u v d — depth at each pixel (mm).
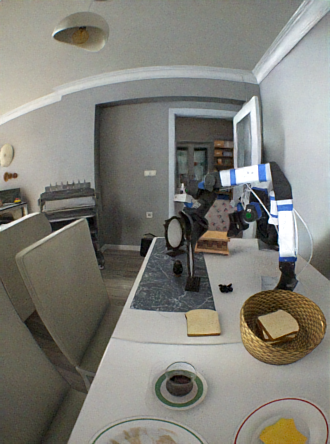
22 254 442
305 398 177
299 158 1361
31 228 1226
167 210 2738
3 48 724
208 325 466
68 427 274
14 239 1037
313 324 361
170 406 235
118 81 2077
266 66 1480
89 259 850
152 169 2601
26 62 1153
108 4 680
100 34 623
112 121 2450
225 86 1997
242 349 379
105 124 2468
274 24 757
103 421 194
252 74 1801
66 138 2358
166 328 478
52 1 449
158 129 2441
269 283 649
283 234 550
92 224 2448
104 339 726
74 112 2243
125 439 159
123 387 285
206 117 2397
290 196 505
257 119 1514
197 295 629
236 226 829
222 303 578
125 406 238
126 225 2852
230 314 520
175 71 1958
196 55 1590
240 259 897
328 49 521
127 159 2589
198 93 2066
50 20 668
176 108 2324
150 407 240
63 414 321
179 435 168
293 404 178
